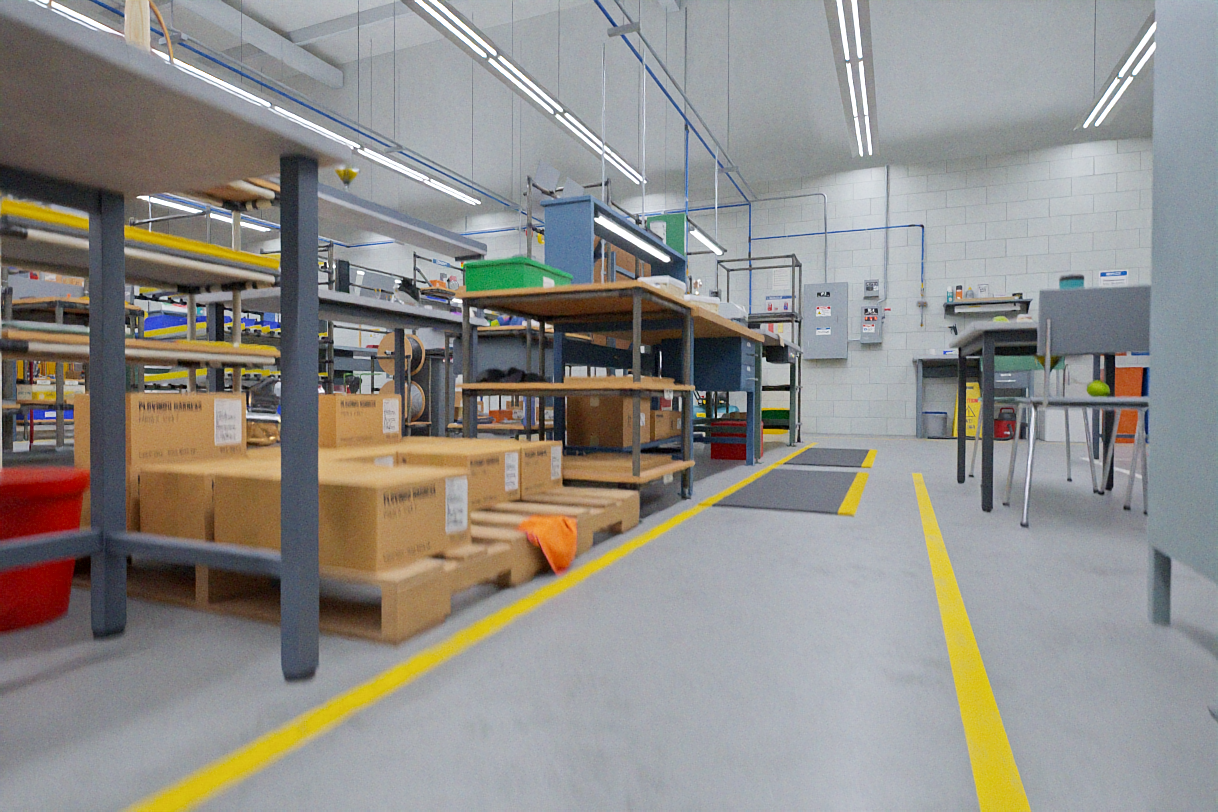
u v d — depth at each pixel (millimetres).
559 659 1150
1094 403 2320
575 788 772
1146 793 767
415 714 949
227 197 2418
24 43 716
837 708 973
